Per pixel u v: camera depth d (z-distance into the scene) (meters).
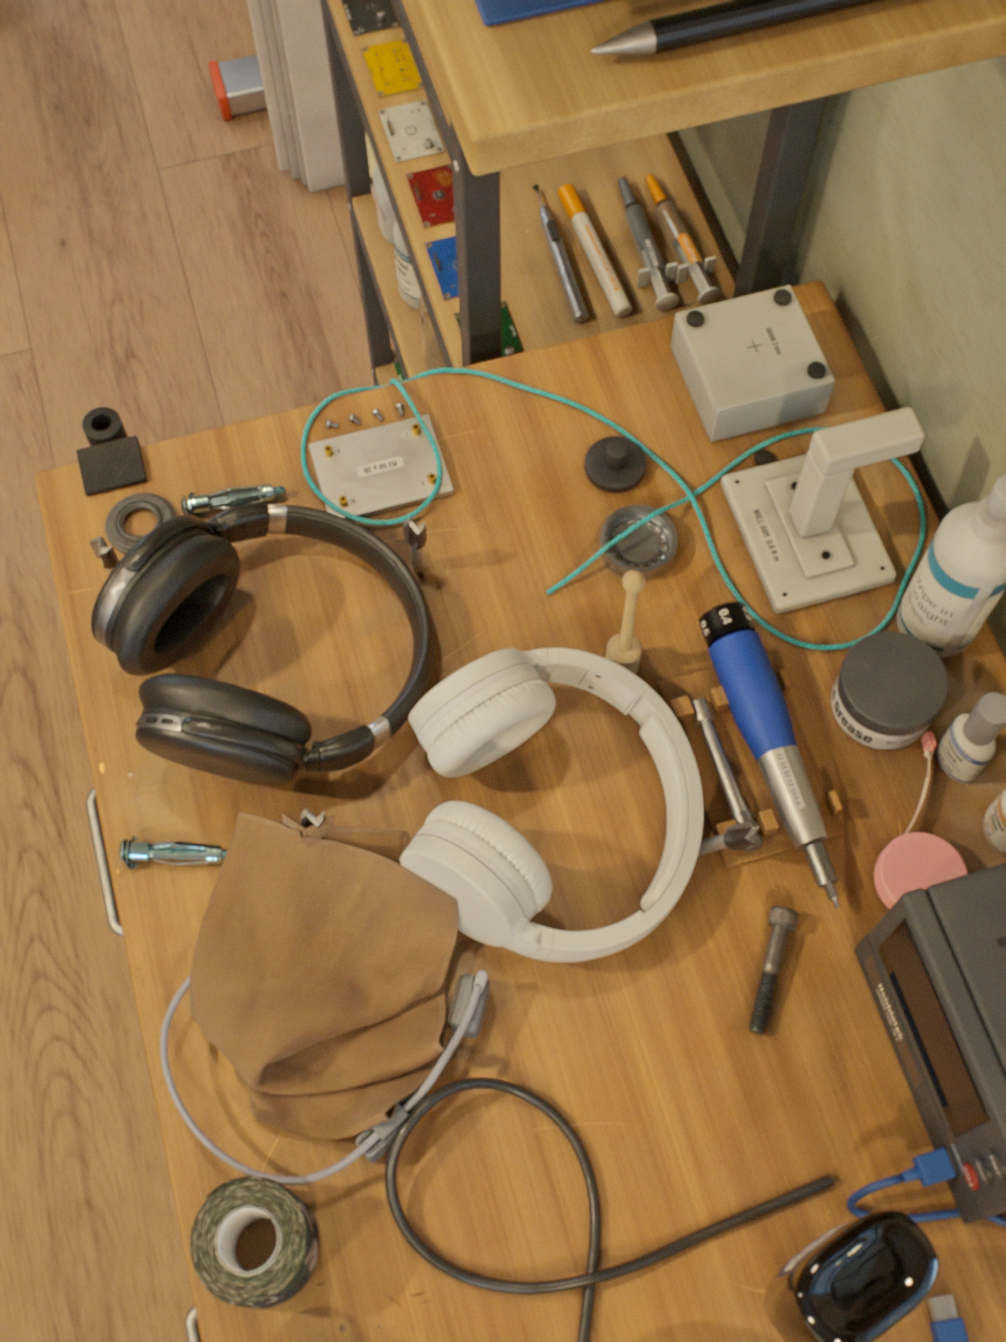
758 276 1.093
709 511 0.952
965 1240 0.770
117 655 0.848
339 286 2.079
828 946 0.834
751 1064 0.807
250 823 0.823
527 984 0.826
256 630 0.918
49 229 2.123
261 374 2.017
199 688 0.805
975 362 0.881
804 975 0.828
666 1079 0.804
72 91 2.233
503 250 1.218
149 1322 1.527
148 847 0.847
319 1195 0.780
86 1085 1.626
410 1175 0.784
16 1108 1.616
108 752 0.885
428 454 0.964
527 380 0.995
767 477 0.951
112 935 1.696
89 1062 1.637
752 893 0.847
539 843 0.860
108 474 0.959
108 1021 1.655
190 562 0.846
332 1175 0.784
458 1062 0.808
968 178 0.832
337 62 1.438
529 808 0.869
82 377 2.016
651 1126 0.794
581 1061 0.808
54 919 1.704
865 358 1.034
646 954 0.833
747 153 1.148
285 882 0.814
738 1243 0.770
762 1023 0.807
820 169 1.024
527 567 0.936
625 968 0.830
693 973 0.828
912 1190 0.780
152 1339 1.520
